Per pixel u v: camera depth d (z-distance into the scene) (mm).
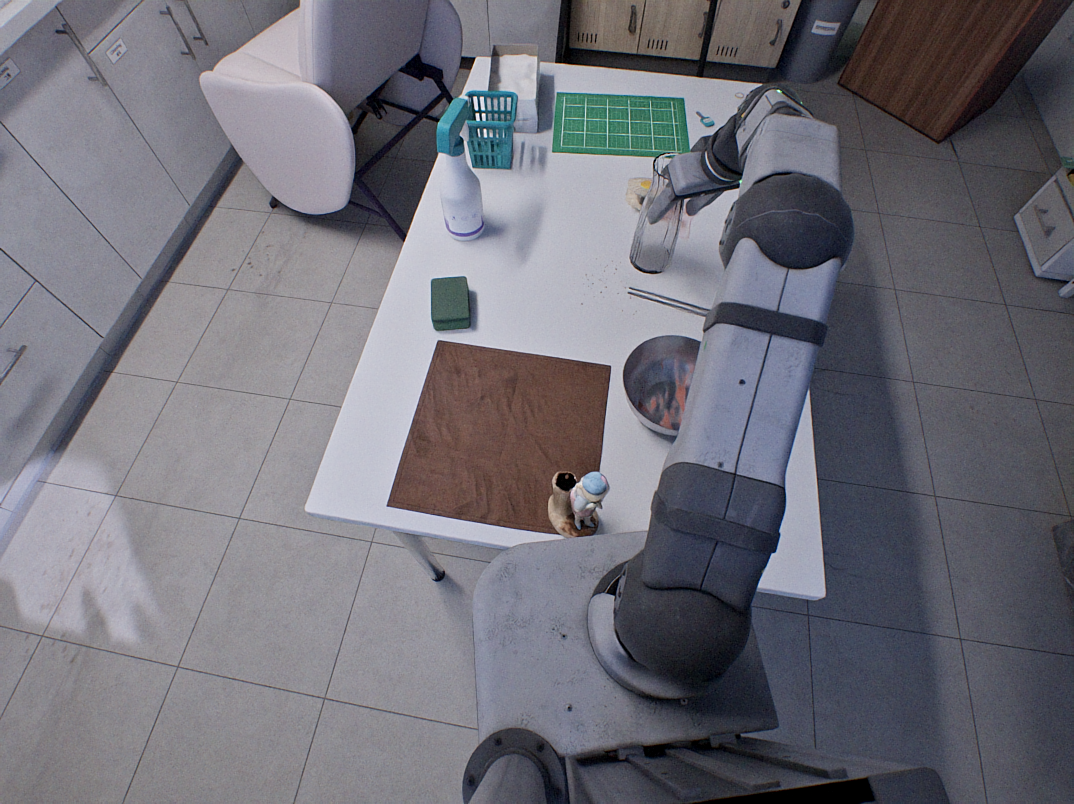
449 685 1336
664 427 769
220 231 2080
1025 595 1427
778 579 737
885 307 1893
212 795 1225
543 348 918
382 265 1991
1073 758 1246
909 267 1982
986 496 1561
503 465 817
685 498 374
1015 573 1455
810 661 1357
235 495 1572
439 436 840
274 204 2113
